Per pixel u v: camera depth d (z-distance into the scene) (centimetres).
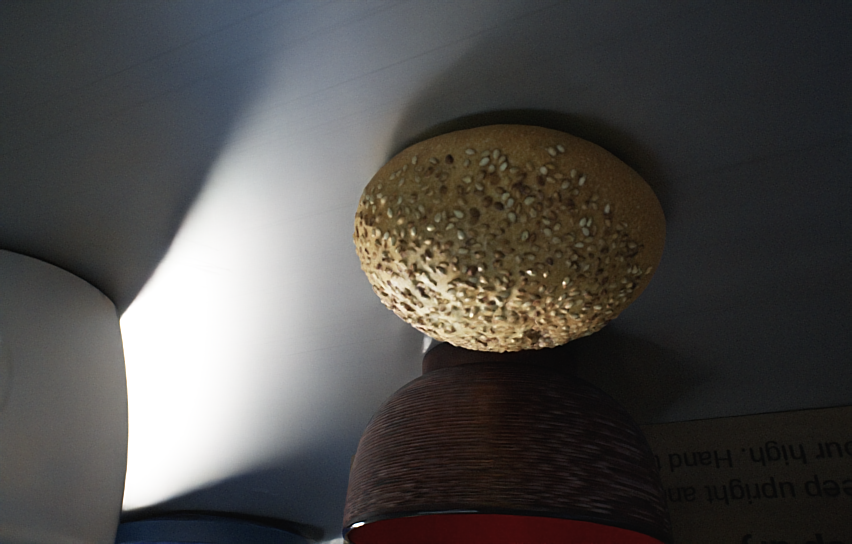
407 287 16.1
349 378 29.9
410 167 15.3
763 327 23.8
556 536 28.8
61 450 19.4
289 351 27.7
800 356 25.5
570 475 20.3
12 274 21.1
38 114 16.5
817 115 15.2
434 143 15.2
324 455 40.4
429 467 20.9
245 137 16.7
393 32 13.8
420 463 21.2
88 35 14.3
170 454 41.7
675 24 13.3
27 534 18.1
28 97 16.0
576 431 21.2
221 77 15.1
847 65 14.0
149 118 16.3
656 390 29.1
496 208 14.4
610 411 22.5
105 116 16.4
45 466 18.9
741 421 30.8
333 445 38.6
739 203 18.0
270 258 21.5
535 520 29.3
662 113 15.3
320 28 13.8
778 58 13.9
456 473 20.5
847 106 15.0
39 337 20.4
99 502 20.4
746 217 18.5
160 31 14.1
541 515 19.6
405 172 15.3
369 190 16.4
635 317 23.6
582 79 14.6
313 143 16.8
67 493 19.3
